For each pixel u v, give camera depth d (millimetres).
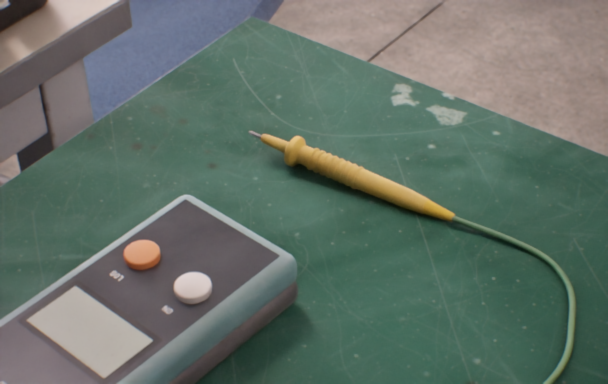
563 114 1947
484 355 529
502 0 2234
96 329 505
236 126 668
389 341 537
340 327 544
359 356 530
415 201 601
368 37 2143
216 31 1306
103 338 501
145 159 646
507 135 655
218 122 671
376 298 559
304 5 2236
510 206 608
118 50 1270
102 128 669
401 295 560
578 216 601
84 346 497
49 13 787
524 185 621
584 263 574
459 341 536
